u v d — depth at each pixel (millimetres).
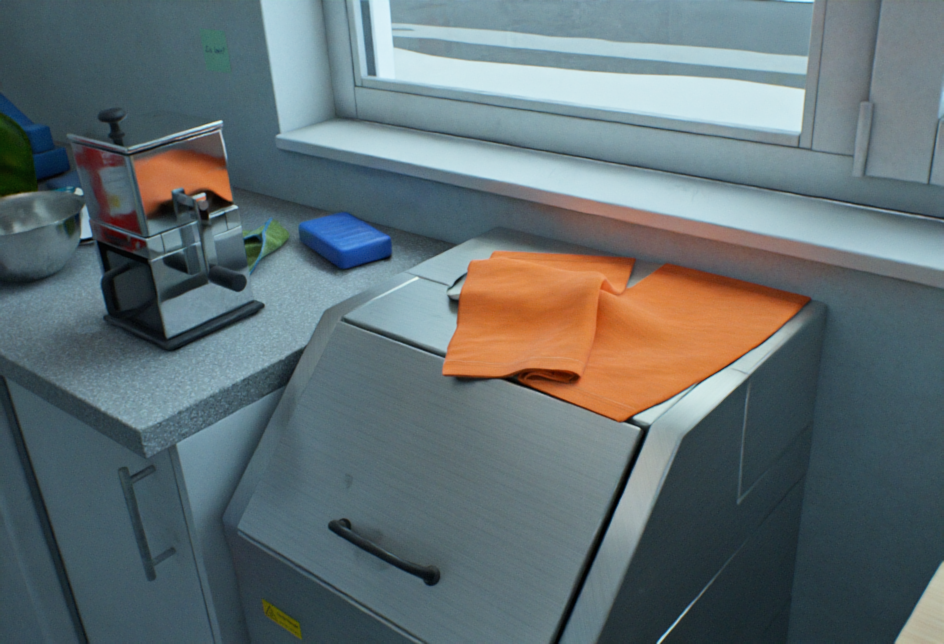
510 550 934
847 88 1155
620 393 965
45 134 1927
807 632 1347
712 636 1111
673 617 999
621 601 887
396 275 1280
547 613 891
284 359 1199
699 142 1311
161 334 1248
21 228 1550
